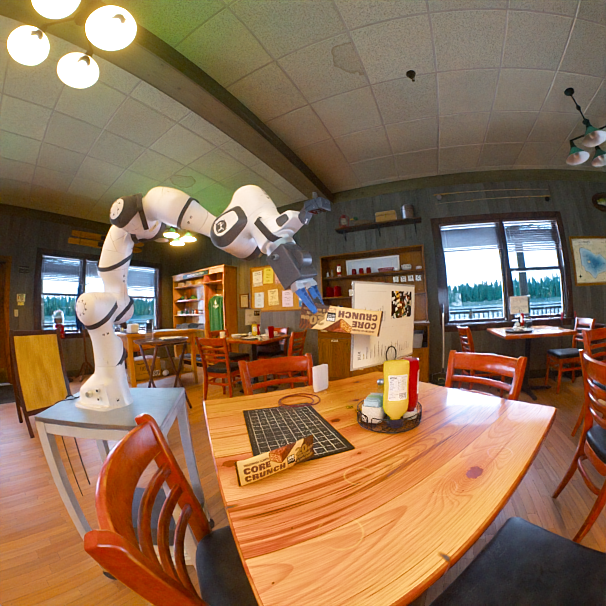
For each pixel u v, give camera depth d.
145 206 0.614
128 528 0.203
